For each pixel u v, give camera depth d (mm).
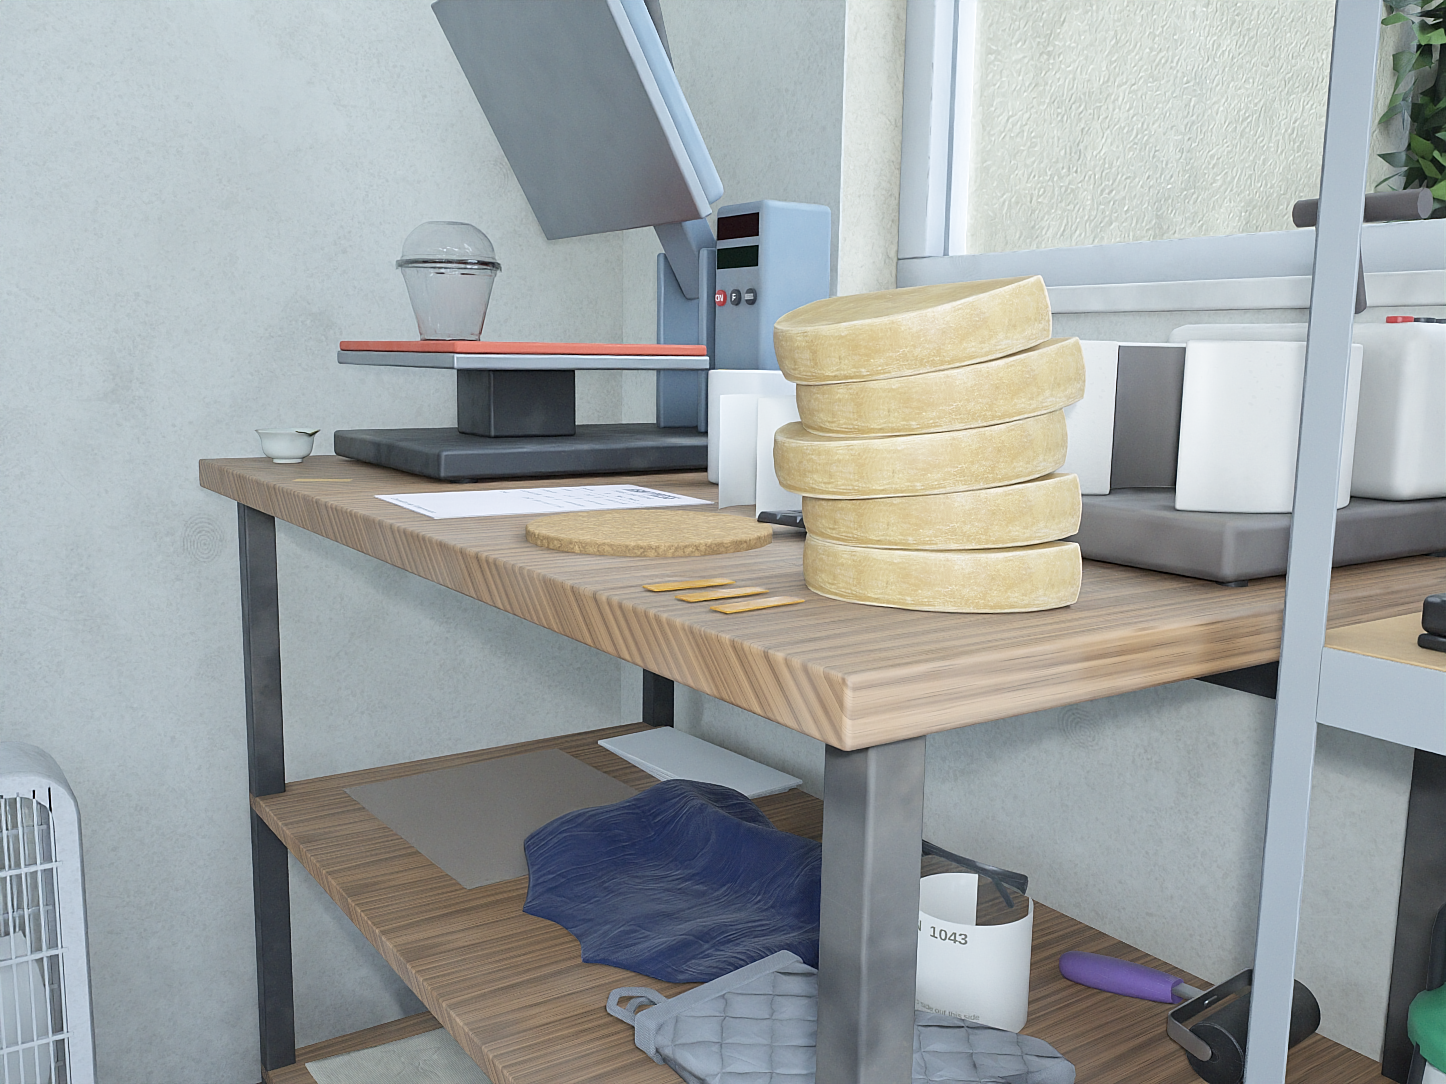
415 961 946
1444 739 471
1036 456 553
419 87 1501
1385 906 889
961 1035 770
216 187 1389
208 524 1432
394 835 1190
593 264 1661
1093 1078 807
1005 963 843
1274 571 639
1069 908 1128
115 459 1369
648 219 1205
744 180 1449
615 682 1768
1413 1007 548
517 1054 823
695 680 526
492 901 1051
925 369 528
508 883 1087
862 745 452
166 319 1379
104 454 1362
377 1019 1632
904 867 501
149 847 1443
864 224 1336
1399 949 801
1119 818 1075
